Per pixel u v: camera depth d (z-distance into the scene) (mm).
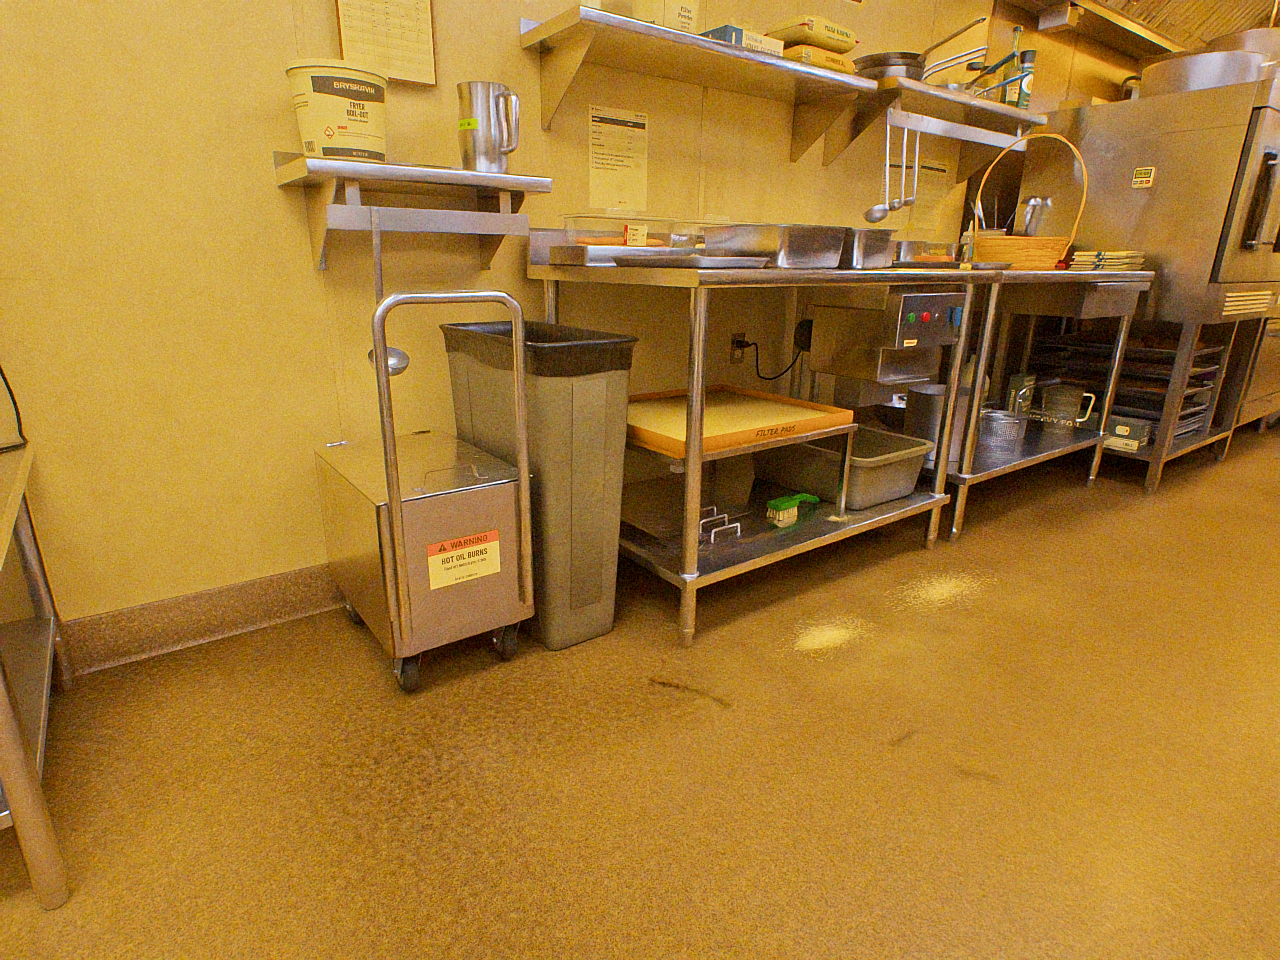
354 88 1447
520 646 1757
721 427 1870
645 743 1410
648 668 1670
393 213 1549
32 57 1331
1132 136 2820
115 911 1036
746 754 1382
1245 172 2570
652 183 2220
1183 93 2669
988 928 1026
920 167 2991
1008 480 3163
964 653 1751
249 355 1672
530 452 1592
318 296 1729
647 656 1720
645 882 1095
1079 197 3005
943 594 2063
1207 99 2617
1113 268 2716
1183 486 3108
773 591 2068
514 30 1848
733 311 2563
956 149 3115
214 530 1722
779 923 1030
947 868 1127
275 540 1813
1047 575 2198
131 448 1579
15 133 1343
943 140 3043
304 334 1731
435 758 1360
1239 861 1147
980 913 1050
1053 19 3125
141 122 1448
